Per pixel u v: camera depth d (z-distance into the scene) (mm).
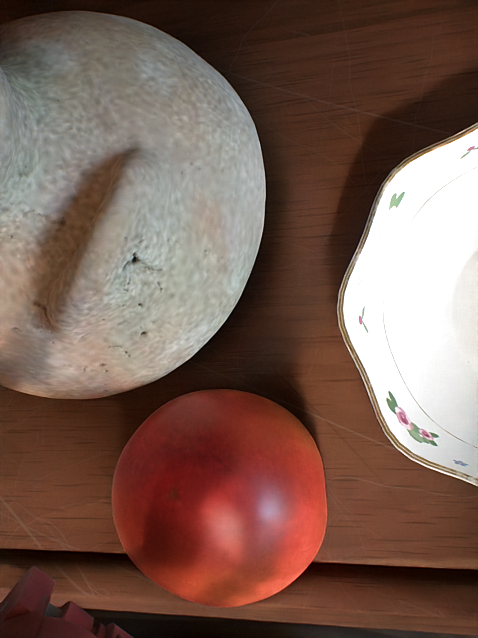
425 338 255
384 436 265
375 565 261
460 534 254
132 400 294
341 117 282
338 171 280
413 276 257
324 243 279
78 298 218
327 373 273
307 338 277
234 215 245
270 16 295
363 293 253
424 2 278
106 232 213
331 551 266
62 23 244
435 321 256
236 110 253
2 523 305
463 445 241
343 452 268
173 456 232
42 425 304
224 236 243
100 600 292
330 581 265
